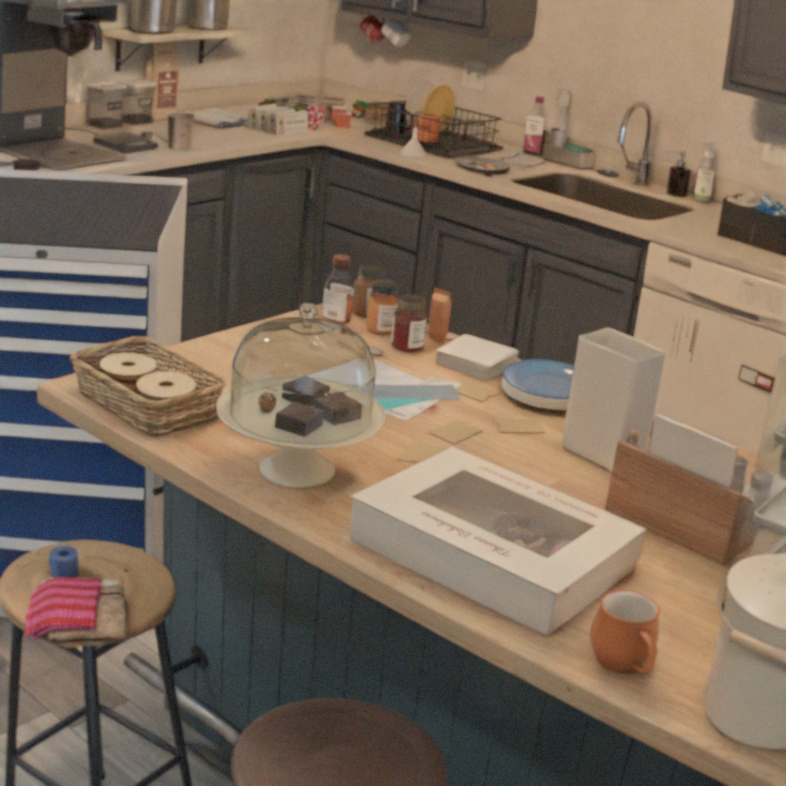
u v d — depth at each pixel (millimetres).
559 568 1707
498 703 2102
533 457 2204
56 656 2972
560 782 2049
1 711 2737
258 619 2496
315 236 4862
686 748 1481
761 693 1433
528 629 1689
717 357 3778
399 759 1819
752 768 1426
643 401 2145
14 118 4041
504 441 2256
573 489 2101
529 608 1685
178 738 2309
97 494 2955
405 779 1776
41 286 2741
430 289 4512
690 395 3877
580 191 4520
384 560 1828
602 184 4450
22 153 3971
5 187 3137
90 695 2060
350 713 1913
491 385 2497
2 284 2733
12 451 2912
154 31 4401
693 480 1902
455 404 2391
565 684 1591
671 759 1876
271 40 5139
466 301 4427
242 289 4629
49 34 3794
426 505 1845
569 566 1715
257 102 5183
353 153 4626
